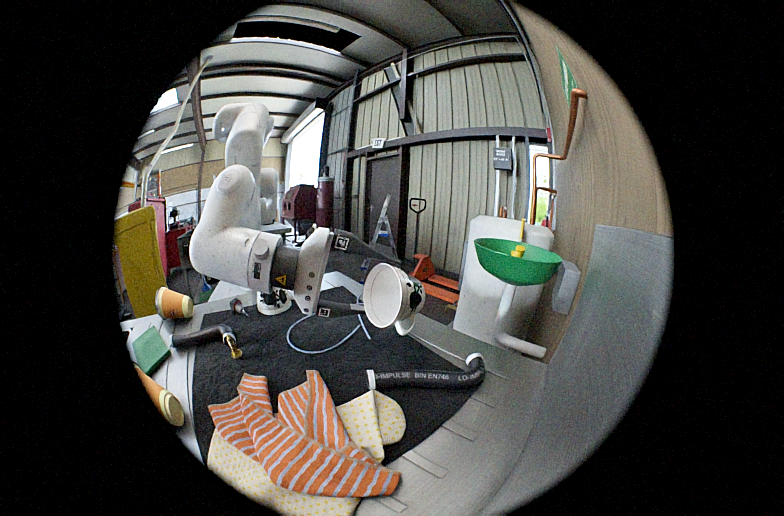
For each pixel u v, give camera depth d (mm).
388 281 297
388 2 846
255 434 87
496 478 61
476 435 129
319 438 113
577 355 112
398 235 3662
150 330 106
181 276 1973
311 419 132
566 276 317
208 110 2703
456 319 975
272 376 191
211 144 4871
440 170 2928
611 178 123
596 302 111
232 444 58
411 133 3123
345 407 159
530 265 338
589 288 144
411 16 1269
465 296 885
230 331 224
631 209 74
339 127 4695
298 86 3916
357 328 332
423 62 2480
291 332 296
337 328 329
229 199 166
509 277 383
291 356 240
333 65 3174
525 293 670
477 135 2176
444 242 3136
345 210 4810
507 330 725
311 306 238
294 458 76
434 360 262
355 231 4791
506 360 249
